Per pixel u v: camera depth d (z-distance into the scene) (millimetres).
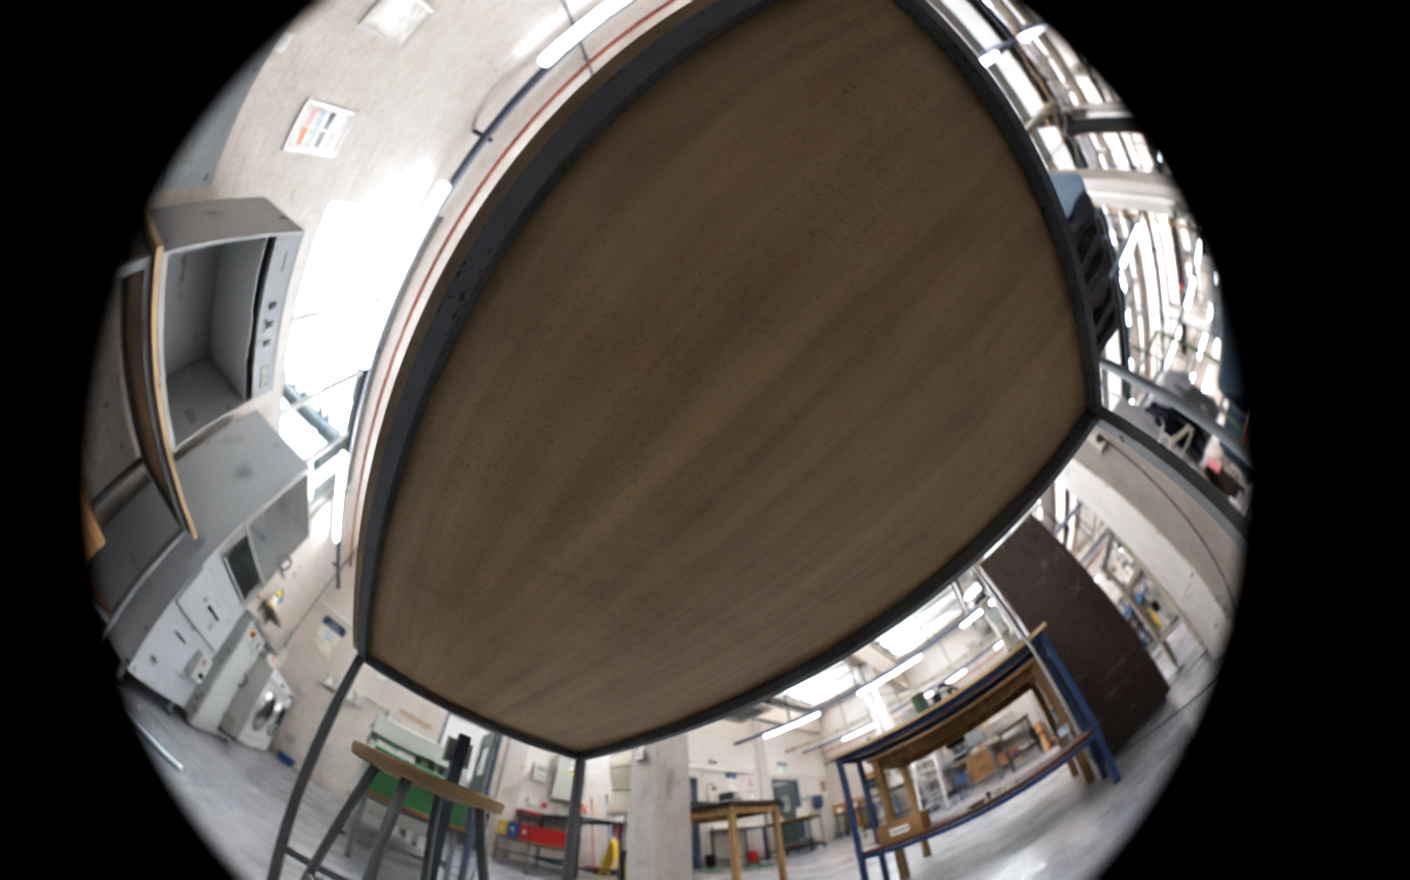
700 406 346
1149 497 463
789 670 627
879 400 338
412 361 310
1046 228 191
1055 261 211
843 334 304
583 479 389
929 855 886
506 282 277
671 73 173
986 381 316
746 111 194
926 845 961
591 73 1478
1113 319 294
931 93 142
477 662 628
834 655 570
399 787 306
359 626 561
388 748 2705
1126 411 1107
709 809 1936
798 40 139
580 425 355
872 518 422
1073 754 386
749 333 308
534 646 573
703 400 343
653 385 335
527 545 441
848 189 227
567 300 290
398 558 467
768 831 5210
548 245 262
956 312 278
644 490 397
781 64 160
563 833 2430
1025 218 195
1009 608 1456
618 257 271
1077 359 275
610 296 290
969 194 202
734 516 416
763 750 7293
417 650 632
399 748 1703
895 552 458
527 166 201
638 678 626
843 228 249
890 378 324
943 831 630
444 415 345
